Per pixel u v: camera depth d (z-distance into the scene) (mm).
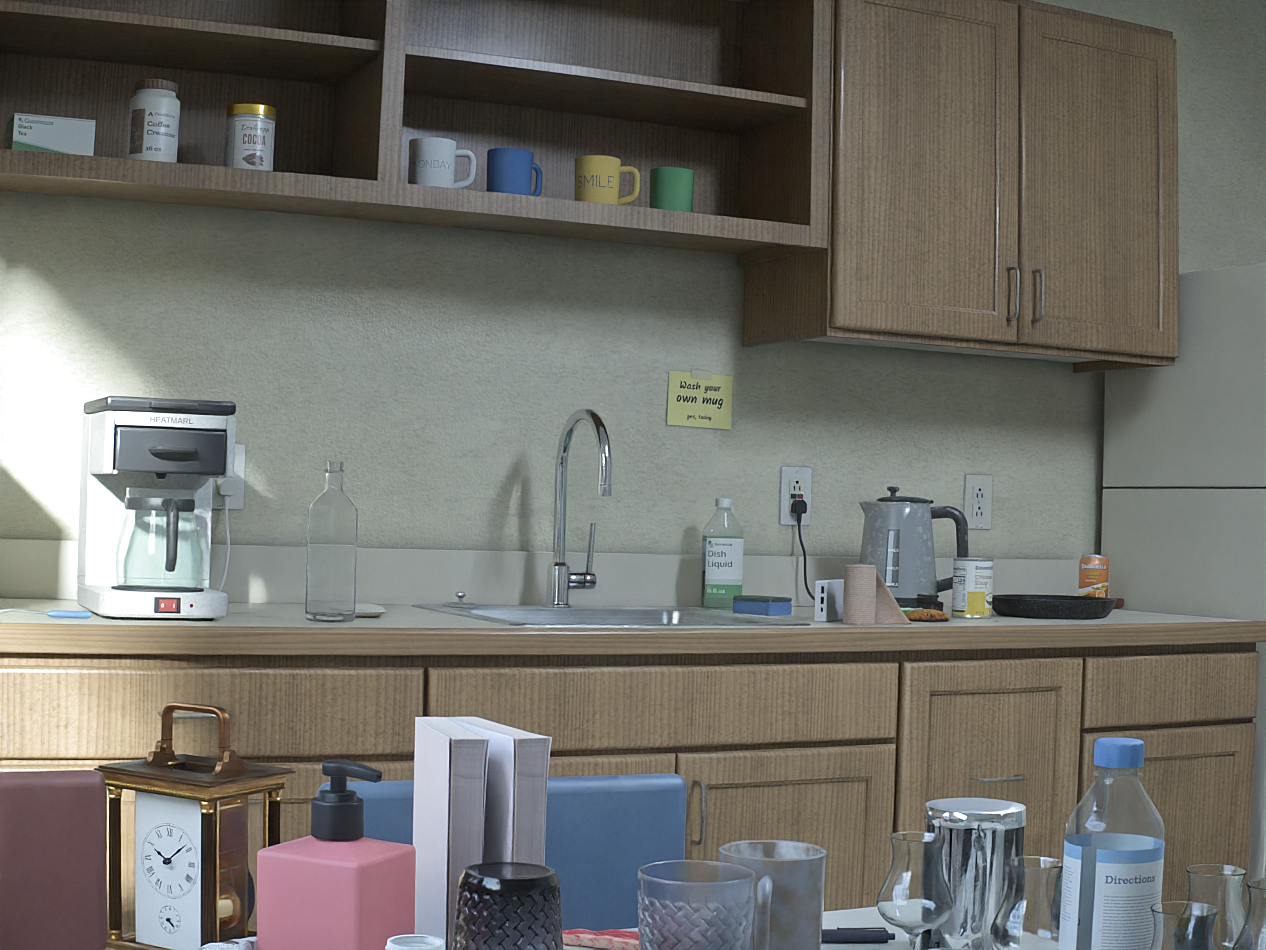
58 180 2929
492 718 2774
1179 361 3777
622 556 3511
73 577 3062
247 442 3220
